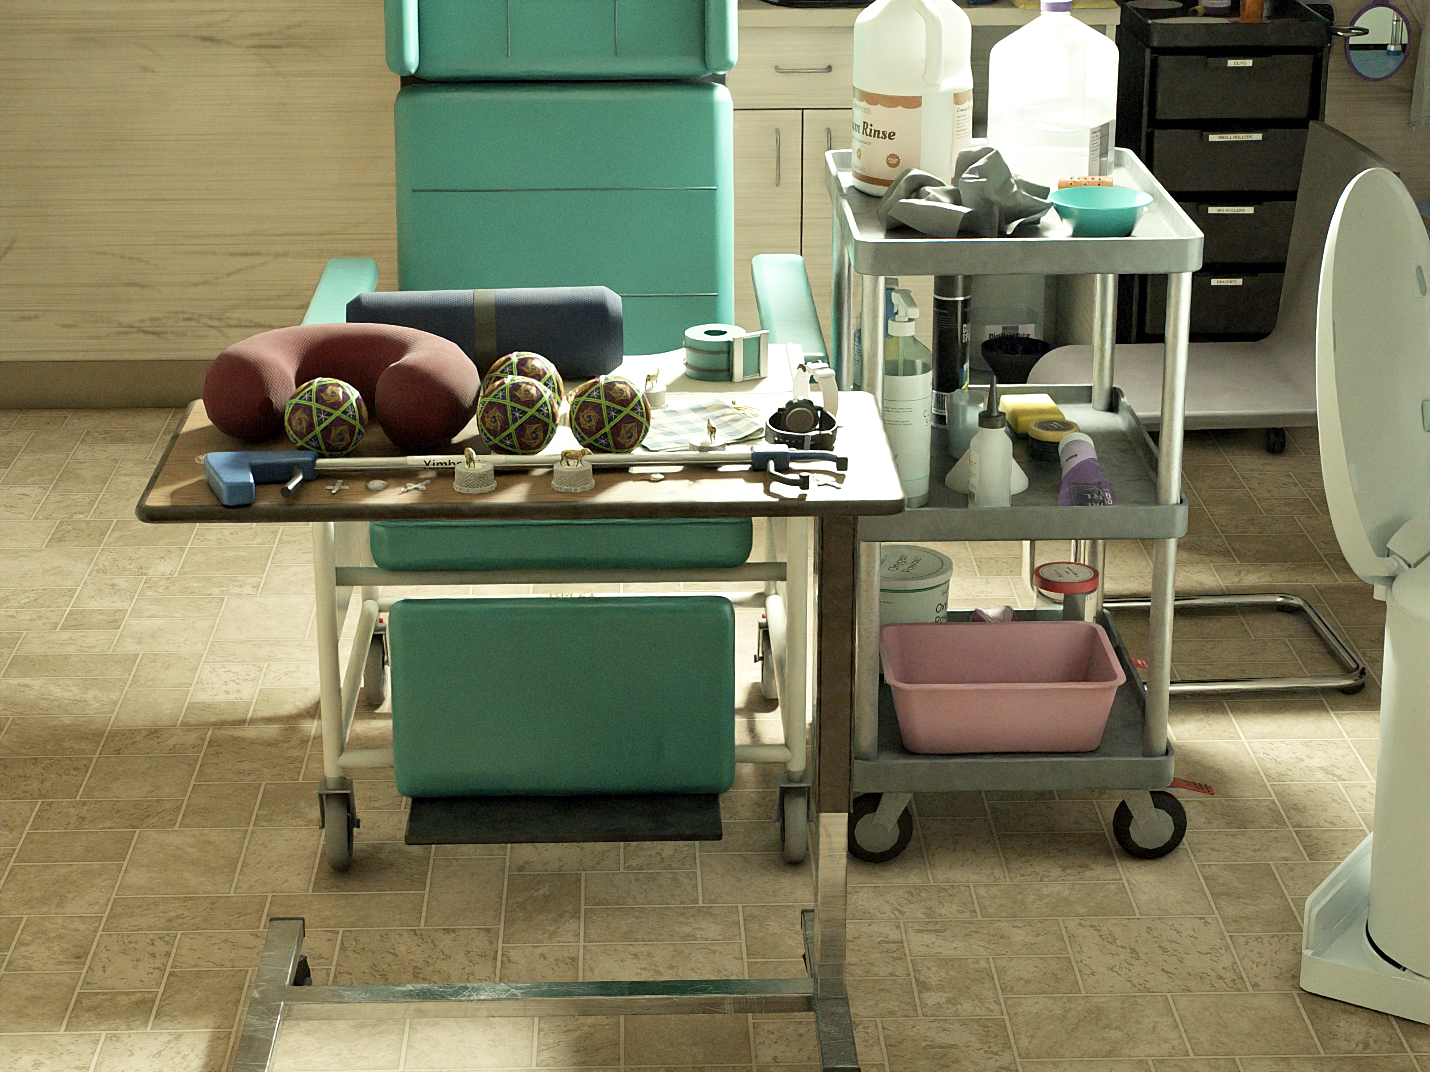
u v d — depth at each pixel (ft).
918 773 11.946
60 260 18.546
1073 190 11.790
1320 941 11.215
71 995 11.156
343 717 12.296
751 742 13.527
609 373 10.830
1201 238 11.263
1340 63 18.388
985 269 11.245
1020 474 12.121
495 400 9.570
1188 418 13.514
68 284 18.600
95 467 17.640
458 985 10.564
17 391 18.811
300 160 18.381
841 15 16.548
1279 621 15.060
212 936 11.630
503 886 12.063
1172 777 12.037
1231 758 13.341
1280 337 14.633
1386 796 10.880
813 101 16.790
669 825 11.642
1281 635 14.864
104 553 16.113
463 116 12.962
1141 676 14.321
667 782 11.852
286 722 13.767
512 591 15.511
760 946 11.538
